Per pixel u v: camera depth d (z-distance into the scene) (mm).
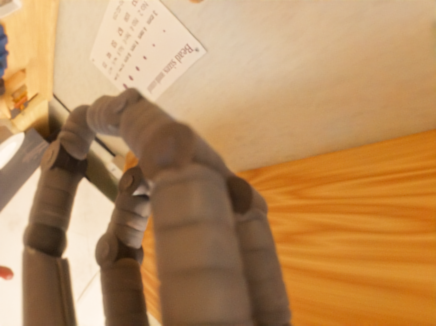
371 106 210
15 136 353
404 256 138
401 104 191
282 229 246
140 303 102
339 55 194
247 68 257
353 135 245
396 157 199
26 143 603
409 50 156
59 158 98
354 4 156
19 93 410
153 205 60
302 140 291
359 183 213
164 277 50
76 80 484
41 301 69
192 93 332
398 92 185
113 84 418
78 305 610
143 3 252
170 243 52
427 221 141
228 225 60
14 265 538
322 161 276
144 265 407
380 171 203
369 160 222
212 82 298
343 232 190
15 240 551
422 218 145
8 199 557
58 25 367
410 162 183
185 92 337
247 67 256
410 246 139
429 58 150
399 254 142
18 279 536
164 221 55
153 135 70
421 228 141
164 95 367
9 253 536
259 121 306
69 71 471
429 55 149
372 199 191
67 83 520
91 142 112
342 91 217
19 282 536
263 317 71
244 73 263
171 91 351
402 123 202
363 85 201
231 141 366
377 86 193
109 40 330
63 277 81
